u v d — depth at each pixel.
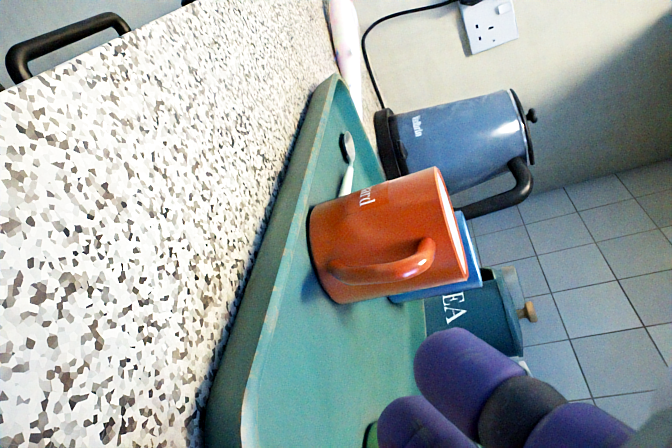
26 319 0.131
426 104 0.931
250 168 0.286
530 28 0.832
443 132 0.696
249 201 0.274
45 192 0.147
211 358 0.202
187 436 0.176
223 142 0.263
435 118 0.710
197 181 0.229
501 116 0.679
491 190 1.019
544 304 0.762
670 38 0.814
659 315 0.667
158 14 0.897
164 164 0.208
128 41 0.207
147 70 0.215
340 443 0.283
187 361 0.187
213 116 0.261
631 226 0.824
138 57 0.211
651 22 0.804
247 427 0.167
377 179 0.537
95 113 0.177
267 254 0.248
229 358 0.198
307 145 0.340
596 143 0.933
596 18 0.810
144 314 0.173
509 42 0.849
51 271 0.142
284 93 0.381
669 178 0.885
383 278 0.260
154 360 0.171
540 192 1.007
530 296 0.786
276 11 0.419
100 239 0.163
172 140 0.218
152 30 0.227
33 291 0.135
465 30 0.840
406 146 0.706
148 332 0.172
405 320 0.532
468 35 0.842
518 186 0.667
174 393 0.176
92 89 0.178
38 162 0.148
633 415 0.573
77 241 0.153
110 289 0.161
